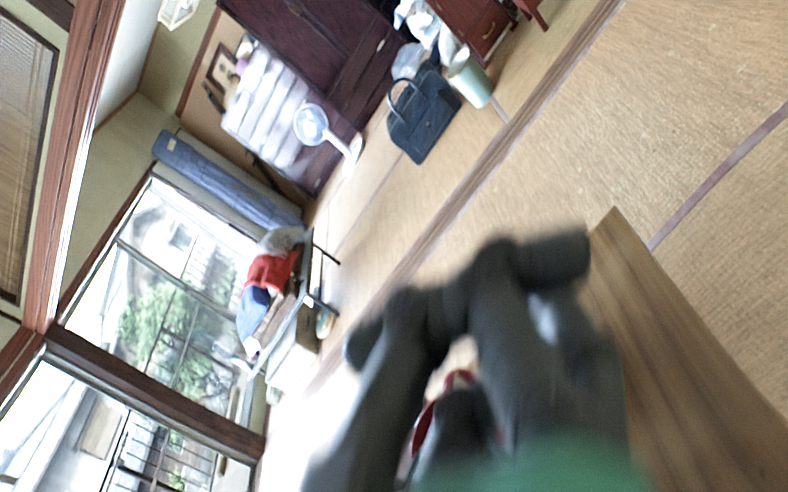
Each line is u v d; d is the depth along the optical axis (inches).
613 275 14.74
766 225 30.58
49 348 87.30
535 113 67.39
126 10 114.33
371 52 142.50
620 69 52.99
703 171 37.19
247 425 121.54
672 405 11.03
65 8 52.56
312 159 167.81
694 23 44.29
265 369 138.05
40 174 65.91
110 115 140.68
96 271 110.20
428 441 5.25
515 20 84.04
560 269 4.04
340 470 2.12
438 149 94.70
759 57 36.20
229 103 154.05
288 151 165.67
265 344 108.63
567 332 5.01
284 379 111.19
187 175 149.01
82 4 52.16
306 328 108.92
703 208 35.87
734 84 37.37
